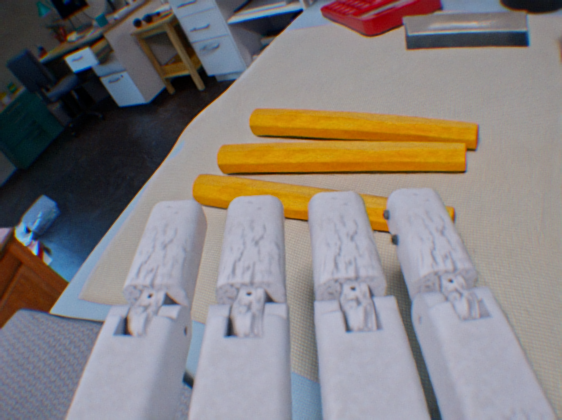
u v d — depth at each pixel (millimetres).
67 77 3036
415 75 256
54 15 3447
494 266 144
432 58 264
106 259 242
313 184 217
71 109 3801
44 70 2578
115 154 2533
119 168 2358
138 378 53
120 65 2542
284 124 244
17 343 159
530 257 139
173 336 63
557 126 177
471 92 222
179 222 86
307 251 186
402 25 319
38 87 2698
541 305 125
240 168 237
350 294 70
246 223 84
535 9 260
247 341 59
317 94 283
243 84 343
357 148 199
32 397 146
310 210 90
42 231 2236
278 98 300
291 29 405
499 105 205
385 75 269
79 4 2738
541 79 207
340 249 76
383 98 250
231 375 54
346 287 72
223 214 228
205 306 186
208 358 57
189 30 2347
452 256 73
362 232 80
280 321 63
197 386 53
